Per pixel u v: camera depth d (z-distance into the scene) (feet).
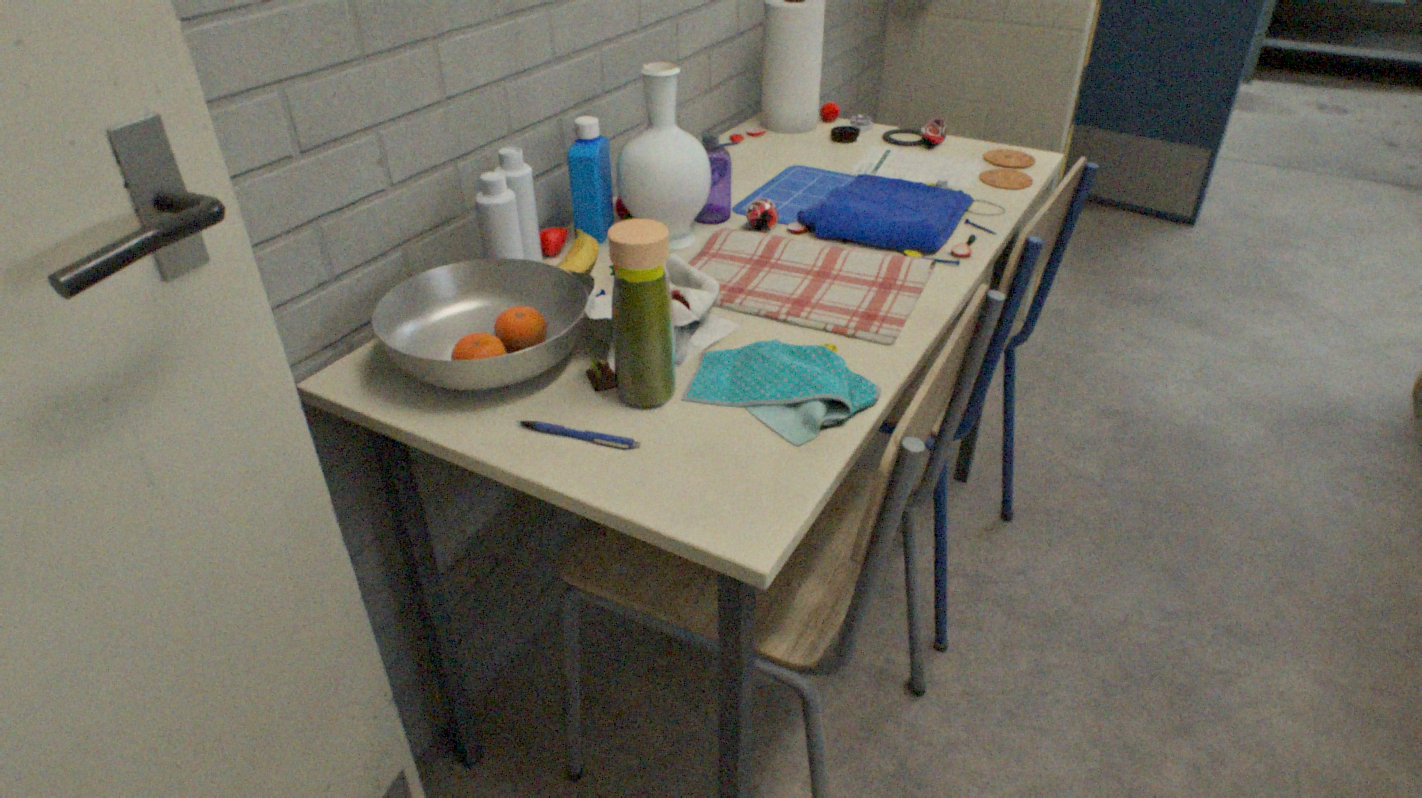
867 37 7.550
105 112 2.055
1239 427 7.174
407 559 3.924
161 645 2.499
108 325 2.165
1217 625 5.504
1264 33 14.686
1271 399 7.493
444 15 3.562
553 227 4.541
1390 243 9.971
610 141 4.766
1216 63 9.516
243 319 2.534
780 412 3.177
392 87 3.438
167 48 2.162
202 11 2.743
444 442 3.073
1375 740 4.842
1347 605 5.630
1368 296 8.961
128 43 2.072
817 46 5.484
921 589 5.762
